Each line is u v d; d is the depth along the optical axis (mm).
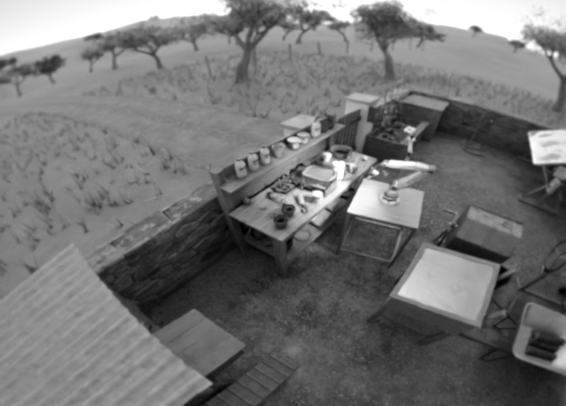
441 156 4370
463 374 1552
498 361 1581
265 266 2622
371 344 1898
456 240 1910
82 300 1034
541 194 3436
